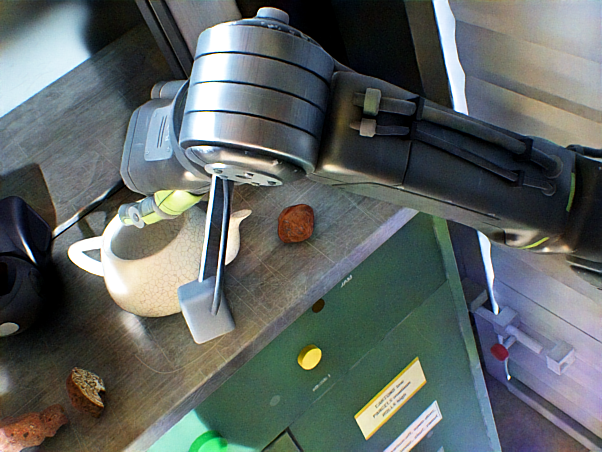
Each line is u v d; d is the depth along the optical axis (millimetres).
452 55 970
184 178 425
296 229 718
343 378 819
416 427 977
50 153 1016
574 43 743
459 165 370
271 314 685
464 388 1015
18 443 654
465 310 921
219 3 832
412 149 353
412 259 800
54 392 705
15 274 734
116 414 662
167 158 428
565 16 727
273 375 739
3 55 1194
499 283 1203
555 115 843
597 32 708
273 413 767
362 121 334
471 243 1149
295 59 312
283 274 715
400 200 393
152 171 449
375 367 850
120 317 747
